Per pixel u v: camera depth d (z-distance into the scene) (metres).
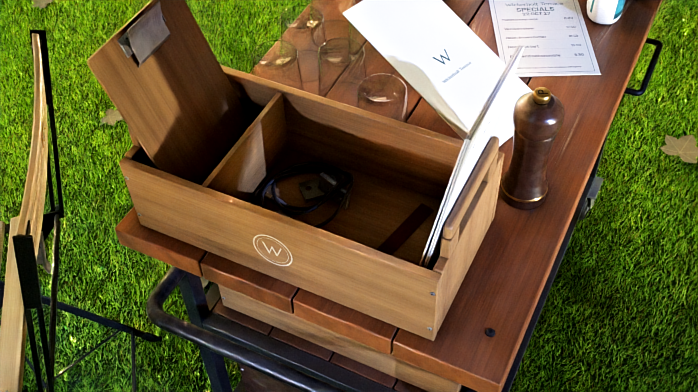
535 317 1.652
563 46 1.296
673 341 1.818
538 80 1.247
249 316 1.291
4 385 1.240
